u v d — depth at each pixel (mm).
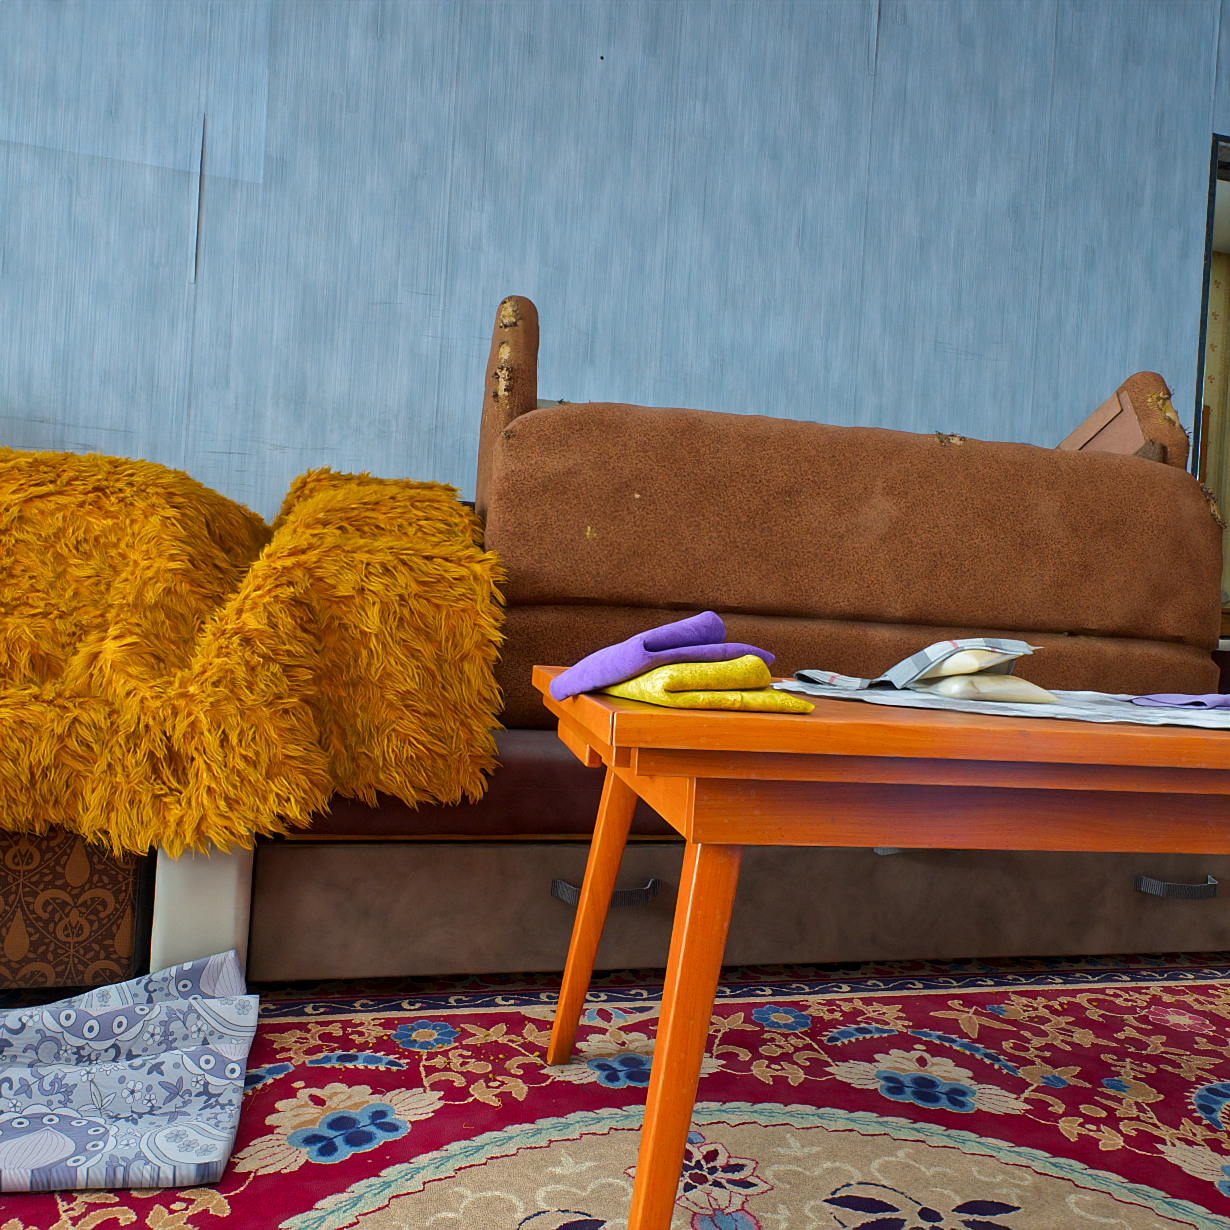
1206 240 2788
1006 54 2621
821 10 2485
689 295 2403
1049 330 2662
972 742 778
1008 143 2625
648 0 2370
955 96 2583
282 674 1269
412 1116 1098
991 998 1567
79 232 2062
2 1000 1342
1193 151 2775
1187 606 1847
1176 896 1683
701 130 2407
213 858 1306
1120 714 989
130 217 2087
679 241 2395
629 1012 1421
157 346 2101
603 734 749
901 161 2545
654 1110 795
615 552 1621
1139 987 1663
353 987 1453
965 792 845
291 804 1237
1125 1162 1097
